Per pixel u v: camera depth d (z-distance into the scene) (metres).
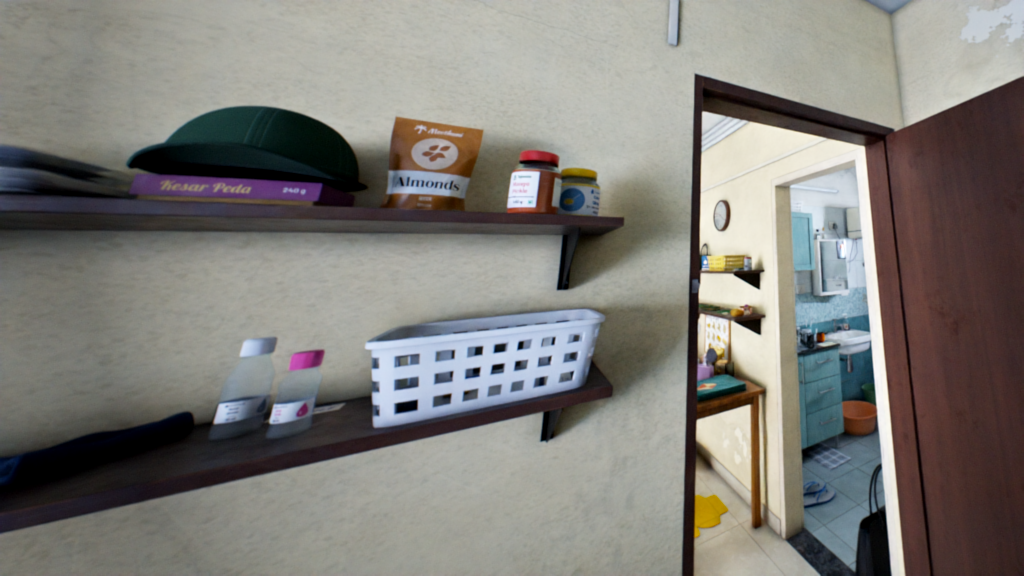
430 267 0.683
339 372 0.595
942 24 1.596
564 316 0.772
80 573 0.447
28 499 0.346
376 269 0.643
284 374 0.564
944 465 1.225
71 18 0.524
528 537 0.681
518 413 0.541
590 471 0.755
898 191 1.510
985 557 1.084
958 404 1.200
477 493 0.655
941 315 1.283
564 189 0.722
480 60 0.798
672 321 0.913
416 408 0.535
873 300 1.739
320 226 0.537
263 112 0.493
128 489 0.362
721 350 2.738
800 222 3.546
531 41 0.865
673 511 0.826
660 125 1.007
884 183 1.610
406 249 0.670
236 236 0.566
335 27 0.679
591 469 0.757
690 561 0.825
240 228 0.528
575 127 0.880
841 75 1.512
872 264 1.766
